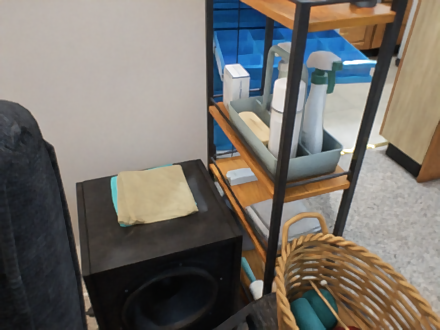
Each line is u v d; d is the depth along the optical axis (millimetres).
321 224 786
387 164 1889
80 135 1077
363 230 1521
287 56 805
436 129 1614
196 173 1122
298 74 621
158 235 918
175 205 985
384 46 655
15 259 252
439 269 1362
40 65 941
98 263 850
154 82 1059
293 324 630
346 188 829
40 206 268
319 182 824
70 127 1054
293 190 802
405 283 689
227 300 1080
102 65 988
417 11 1595
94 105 1041
